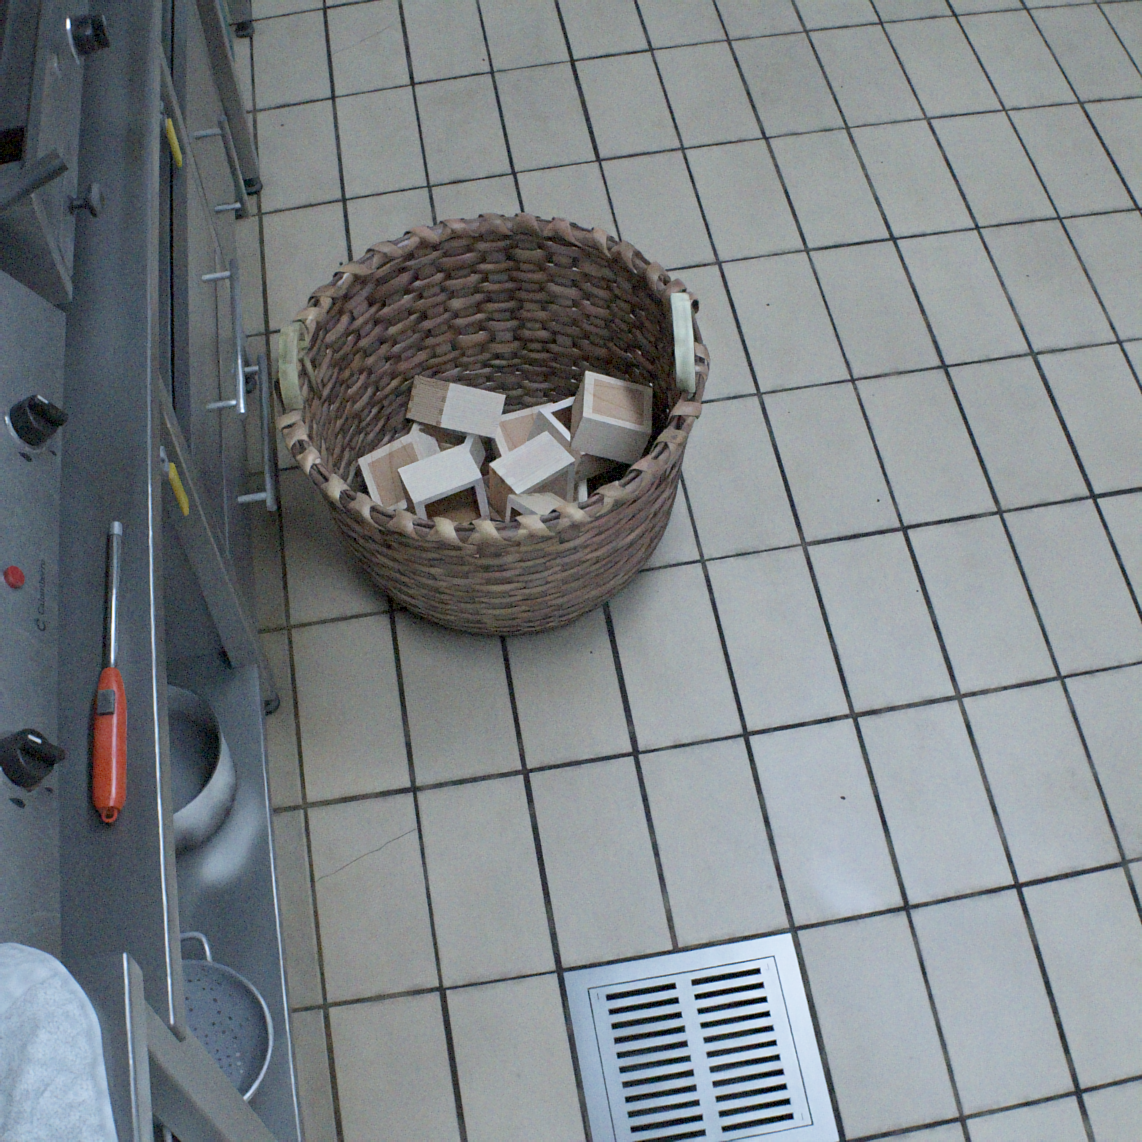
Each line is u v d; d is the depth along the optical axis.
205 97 2.224
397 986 1.850
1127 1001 1.782
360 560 2.035
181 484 1.635
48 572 1.287
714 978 1.876
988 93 2.629
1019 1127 1.712
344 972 1.863
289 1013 1.722
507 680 2.068
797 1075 1.765
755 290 2.405
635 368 2.335
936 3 2.769
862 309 2.375
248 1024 1.671
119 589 1.343
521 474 2.043
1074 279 2.389
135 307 1.520
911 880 1.885
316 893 1.920
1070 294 2.373
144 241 1.569
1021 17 2.740
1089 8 2.751
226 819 1.845
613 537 1.911
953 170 2.531
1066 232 2.446
